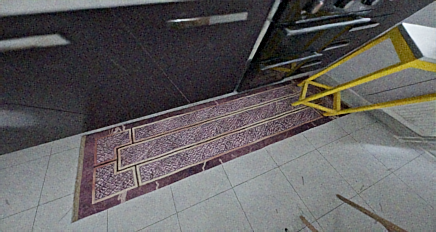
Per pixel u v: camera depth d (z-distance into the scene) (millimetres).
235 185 706
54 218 607
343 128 933
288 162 785
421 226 628
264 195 683
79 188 674
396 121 903
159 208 639
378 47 818
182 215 626
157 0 204
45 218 606
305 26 402
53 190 670
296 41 478
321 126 938
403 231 450
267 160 788
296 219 630
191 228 600
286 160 791
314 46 579
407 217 646
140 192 671
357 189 711
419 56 382
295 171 756
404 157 823
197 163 762
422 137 787
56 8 174
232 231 598
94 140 825
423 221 639
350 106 1049
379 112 966
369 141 880
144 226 599
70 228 588
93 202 642
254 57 522
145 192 672
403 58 423
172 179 710
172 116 946
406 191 712
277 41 434
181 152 796
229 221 618
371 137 898
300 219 630
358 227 619
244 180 721
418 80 737
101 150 790
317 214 643
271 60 573
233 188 698
